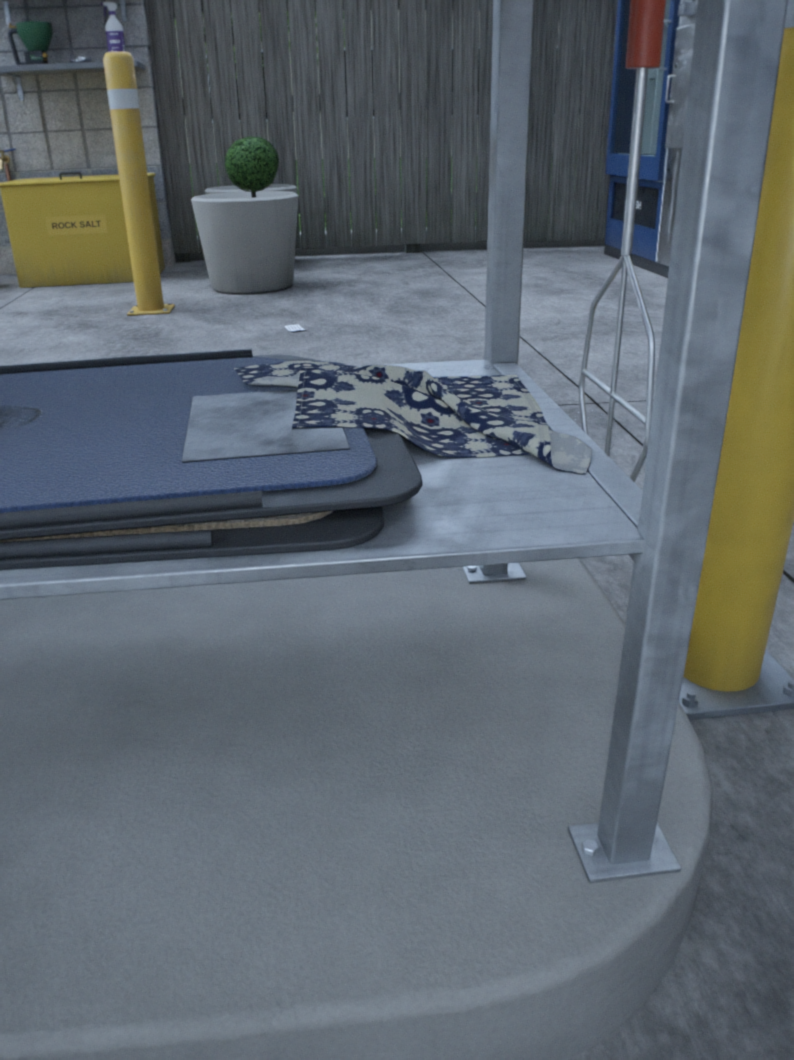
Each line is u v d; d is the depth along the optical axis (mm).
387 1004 577
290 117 4554
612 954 615
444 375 947
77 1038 556
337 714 869
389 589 1103
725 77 421
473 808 743
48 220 4070
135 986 588
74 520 548
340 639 997
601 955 609
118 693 907
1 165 4320
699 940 745
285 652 974
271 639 1000
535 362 2612
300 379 799
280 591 1104
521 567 1150
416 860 691
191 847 708
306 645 987
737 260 465
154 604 1079
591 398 2255
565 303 3484
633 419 2089
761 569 980
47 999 579
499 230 925
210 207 3634
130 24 4195
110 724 859
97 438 688
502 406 834
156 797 763
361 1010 574
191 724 858
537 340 2882
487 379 925
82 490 587
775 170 805
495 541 565
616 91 4414
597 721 849
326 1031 572
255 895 661
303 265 4634
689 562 552
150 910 649
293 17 4340
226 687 914
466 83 4578
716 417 507
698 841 705
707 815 732
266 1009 573
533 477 667
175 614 1056
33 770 797
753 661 1045
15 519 541
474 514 605
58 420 735
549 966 599
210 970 600
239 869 685
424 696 893
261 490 589
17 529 543
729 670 1045
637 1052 653
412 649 975
